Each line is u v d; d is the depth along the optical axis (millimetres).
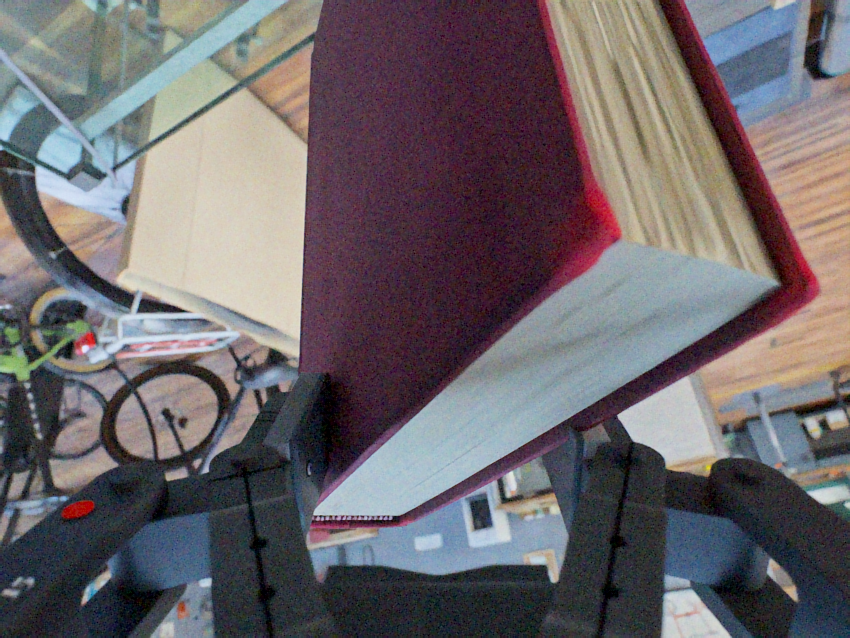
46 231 1296
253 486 94
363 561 6096
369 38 159
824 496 7779
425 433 116
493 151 81
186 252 1350
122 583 97
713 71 92
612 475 96
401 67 126
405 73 123
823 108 2162
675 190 73
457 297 84
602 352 89
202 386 3695
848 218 3006
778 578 7786
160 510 97
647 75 85
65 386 3359
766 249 78
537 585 75
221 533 76
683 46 98
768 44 1594
